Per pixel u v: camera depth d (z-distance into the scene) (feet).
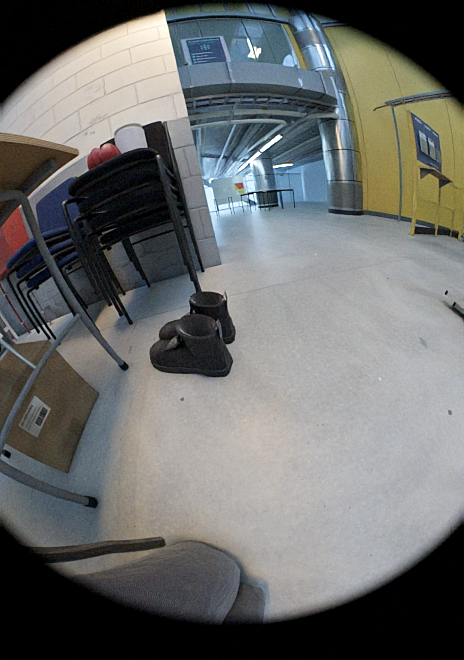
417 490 0.347
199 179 3.042
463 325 1.125
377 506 0.425
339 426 1.011
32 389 0.814
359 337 1.647
